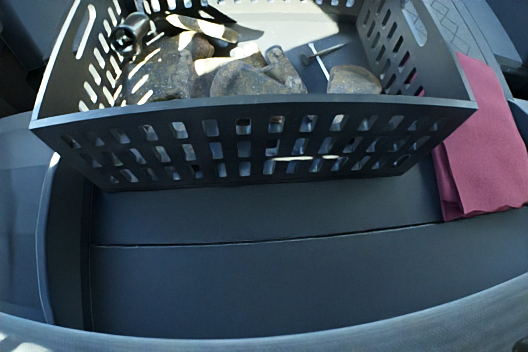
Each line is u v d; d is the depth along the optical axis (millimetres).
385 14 461
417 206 493
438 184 487
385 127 335
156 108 264
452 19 670
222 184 471
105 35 423
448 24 659
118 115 262
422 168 516
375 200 493
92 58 386
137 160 371
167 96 470
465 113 297
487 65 572
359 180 503
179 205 476
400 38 432
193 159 376
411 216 487
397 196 497
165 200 477
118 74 477
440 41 325
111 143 311
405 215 487
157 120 280
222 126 304
